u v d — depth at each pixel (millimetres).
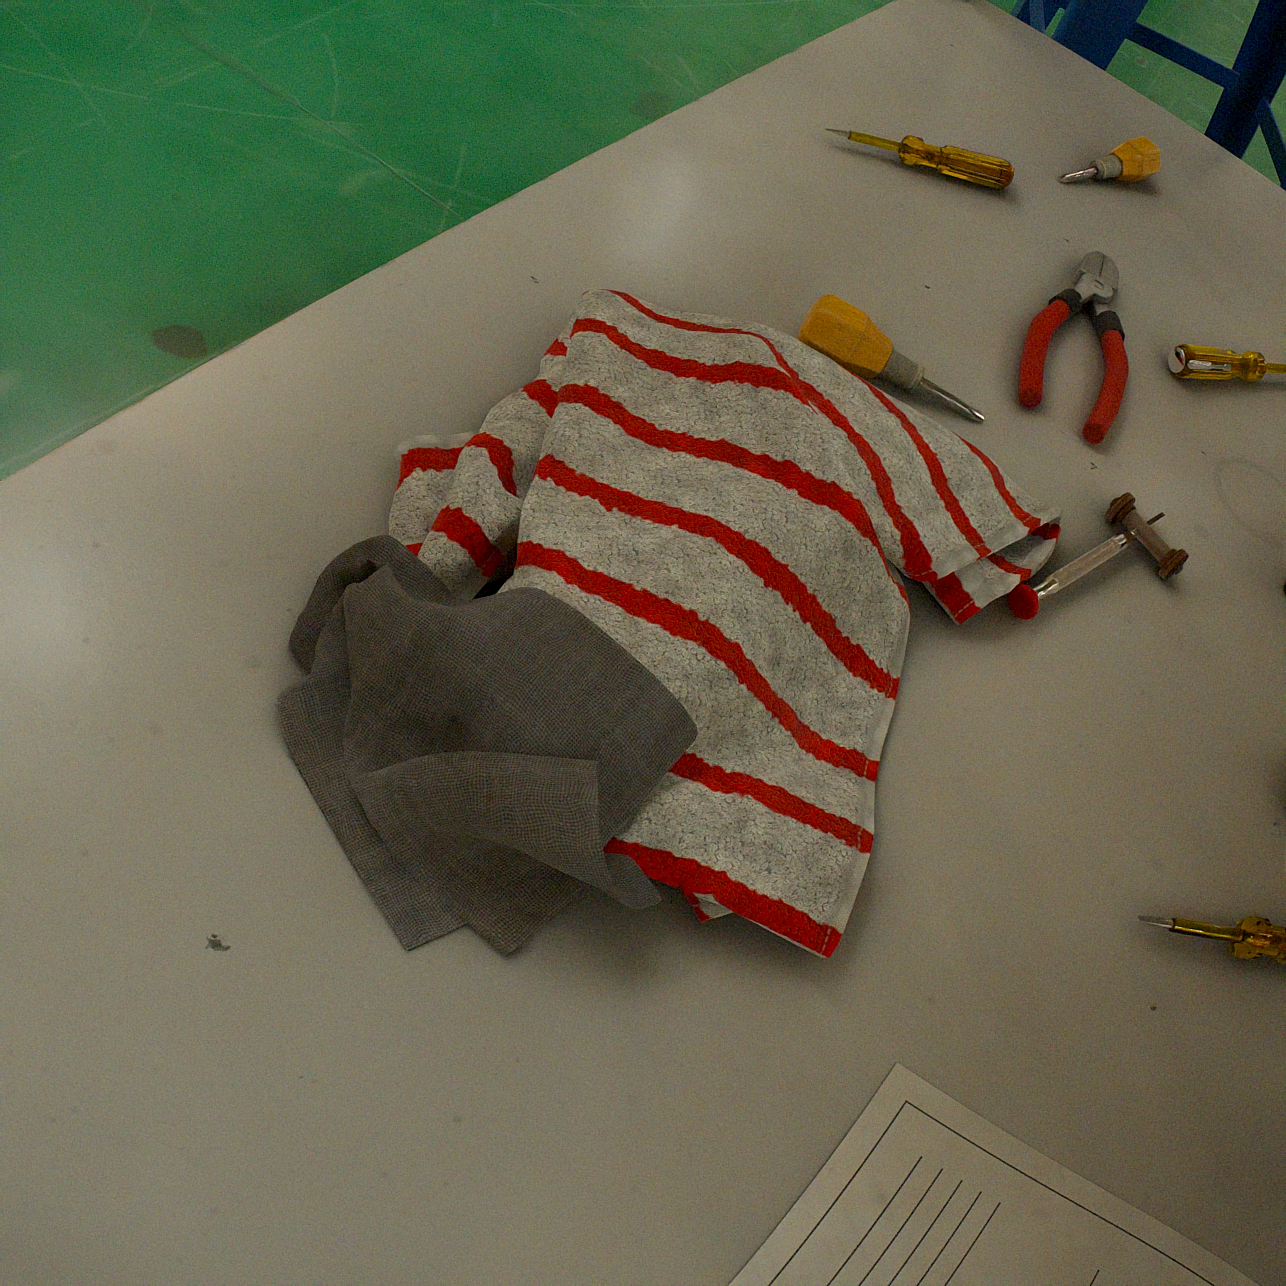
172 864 368
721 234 684
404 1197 307
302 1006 345
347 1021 345
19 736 385
